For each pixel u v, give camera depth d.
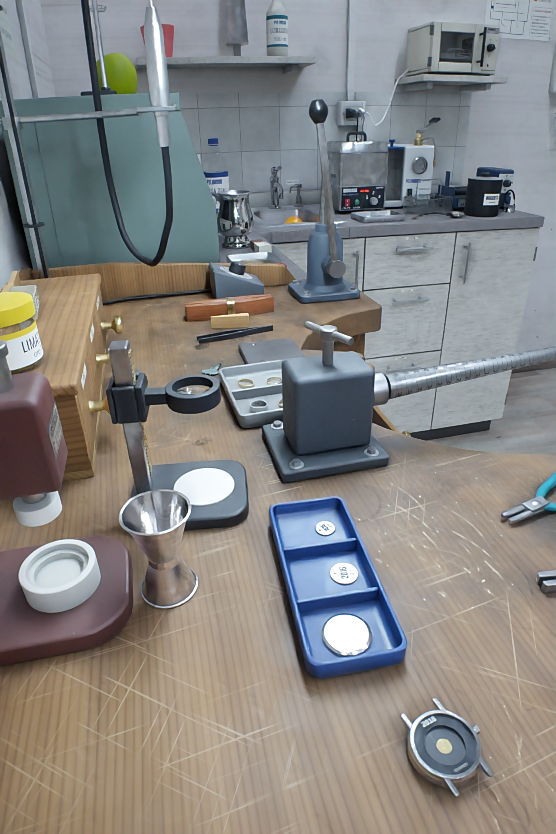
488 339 1.954
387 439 0.533
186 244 1.008
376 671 0.308
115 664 0.315
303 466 0.475
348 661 0.298
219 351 0.748
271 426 0.536
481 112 2.078
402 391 0.496
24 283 0.733
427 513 0.432
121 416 0.395
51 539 0.414
